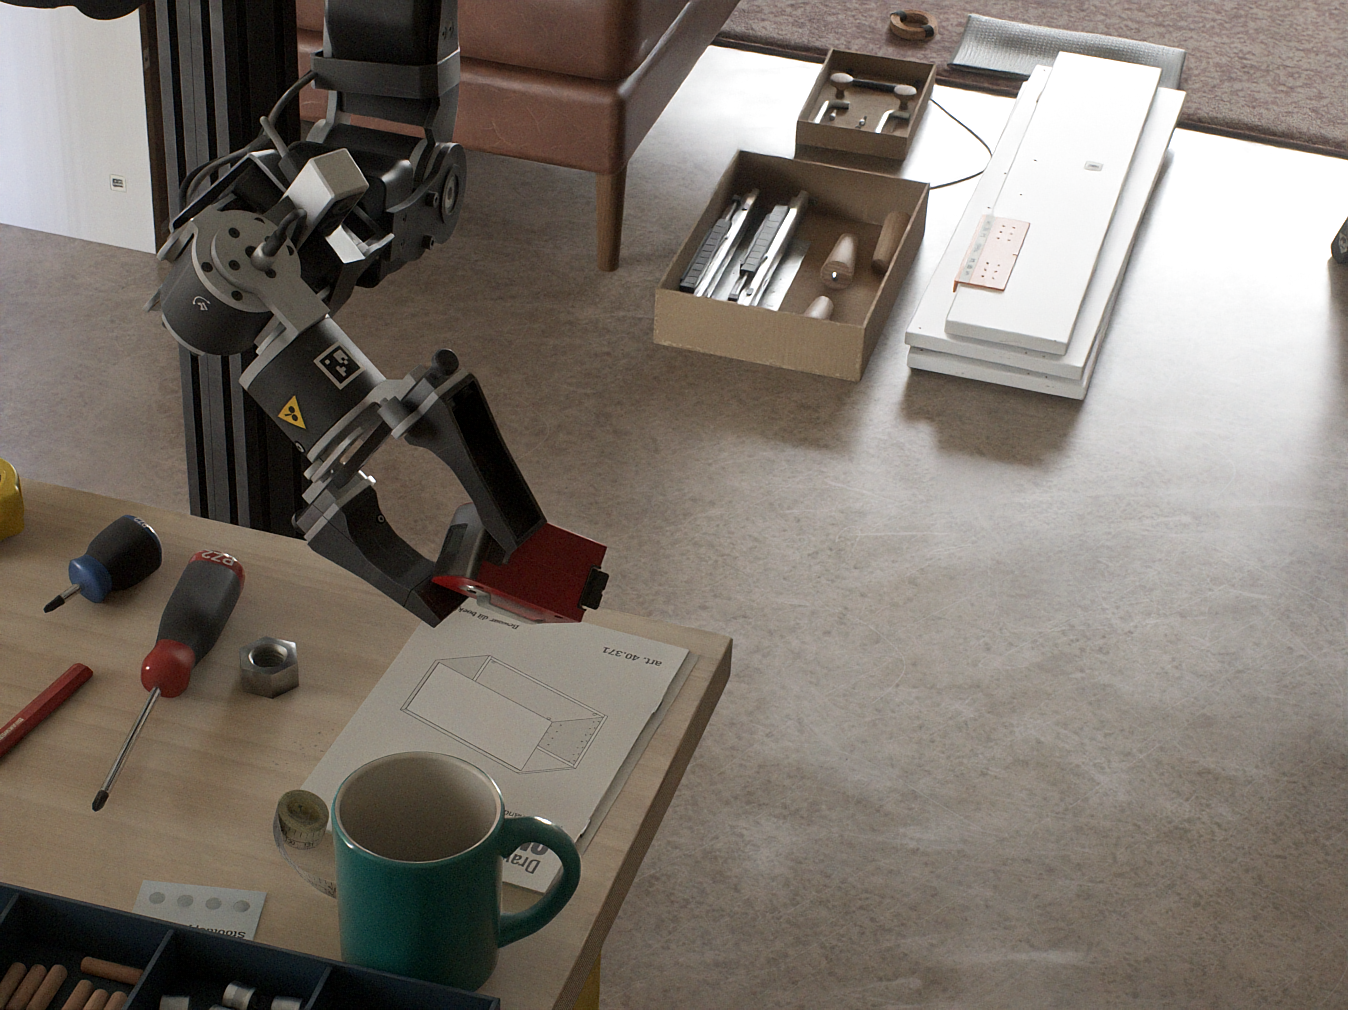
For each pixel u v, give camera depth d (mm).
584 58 3075
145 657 1465
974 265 3282
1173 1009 2404
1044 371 3176
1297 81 3890
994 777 2646
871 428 3130
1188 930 2485
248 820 1398
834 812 2595
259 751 1442
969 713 2724
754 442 3096
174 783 1419
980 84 3836
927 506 3010
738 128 3710
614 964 2419
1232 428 3164
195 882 1360
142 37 3209
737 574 2893
